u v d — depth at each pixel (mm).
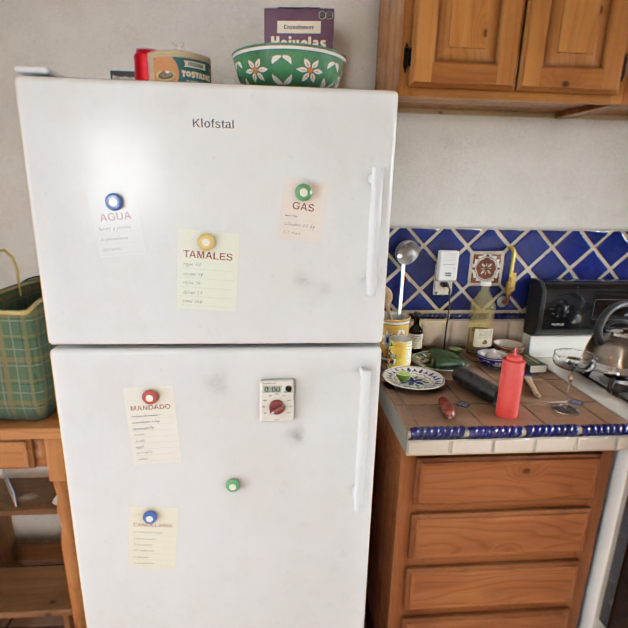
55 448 1298
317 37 1328
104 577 1152
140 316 989
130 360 1013
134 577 1159
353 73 1571
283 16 1318
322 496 1144
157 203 933
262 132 915
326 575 1207
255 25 1509
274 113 908
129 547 1135
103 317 983
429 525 1320
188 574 1171
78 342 994
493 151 1677
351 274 1005
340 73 1081
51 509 1626
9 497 1678
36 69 861
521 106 1538
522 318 1842
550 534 1364
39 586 1587
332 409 1085
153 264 963
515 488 1311
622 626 1384
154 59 1055
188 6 1479
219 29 1503
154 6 1471
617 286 1746
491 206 1729
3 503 1646
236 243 966
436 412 1314
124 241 946
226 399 1056
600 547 1409
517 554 1400
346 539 1183
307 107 910
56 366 1002
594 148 1705
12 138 1534
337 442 1108
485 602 1411
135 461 1076
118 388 1027
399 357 1589
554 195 1738
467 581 1384
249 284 991
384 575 1467
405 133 1636
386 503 1439
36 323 1240
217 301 995
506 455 1293
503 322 1845
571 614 1481
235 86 891
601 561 1405
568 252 1792
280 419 1062
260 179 938
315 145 930
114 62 1502
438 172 1680
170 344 1043
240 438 1084
